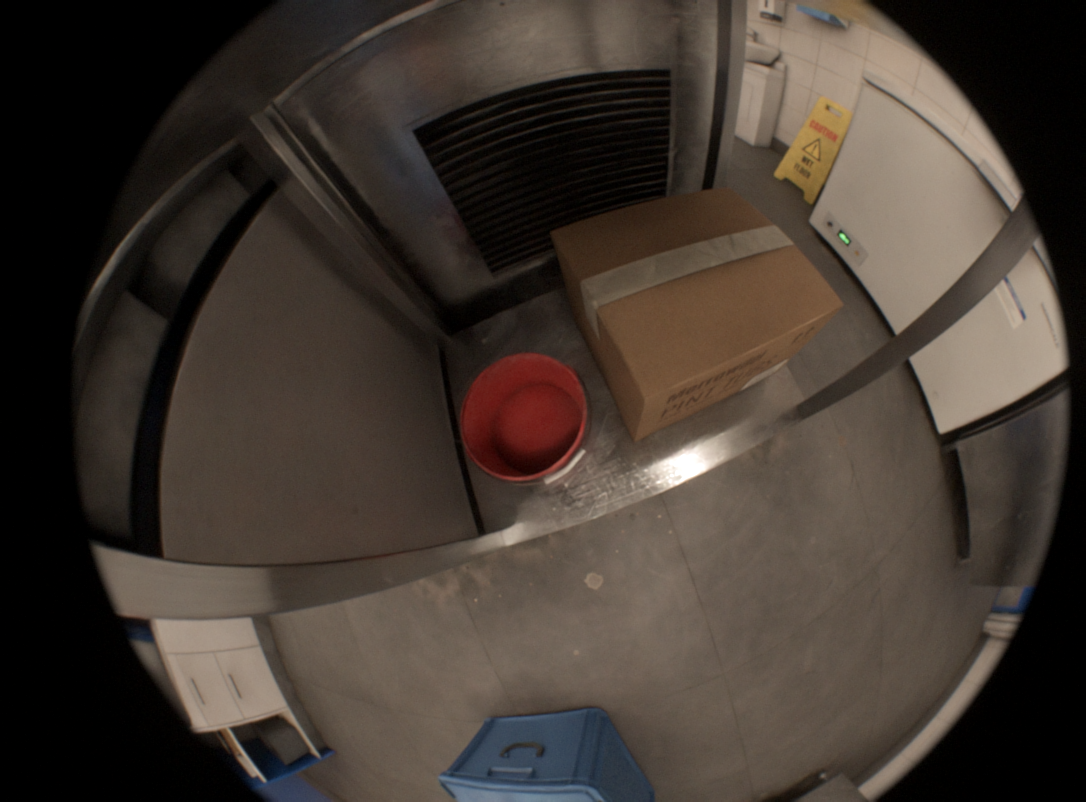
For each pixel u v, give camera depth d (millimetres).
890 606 371
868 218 511
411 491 416
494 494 543
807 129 647
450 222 460
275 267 220
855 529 518
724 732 379
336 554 221
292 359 246
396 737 455
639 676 518
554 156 399
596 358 537
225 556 91
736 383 423
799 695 365
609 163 439
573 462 455
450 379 643
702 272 327
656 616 574
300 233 268
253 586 79
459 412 612
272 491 172
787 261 316
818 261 806
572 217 546
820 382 676
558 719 475
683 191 539
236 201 159
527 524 516
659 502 668
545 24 155
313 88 107
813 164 757
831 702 298
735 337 294
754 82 724
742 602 541
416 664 589
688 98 307
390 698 536
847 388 334
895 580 401
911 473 499
